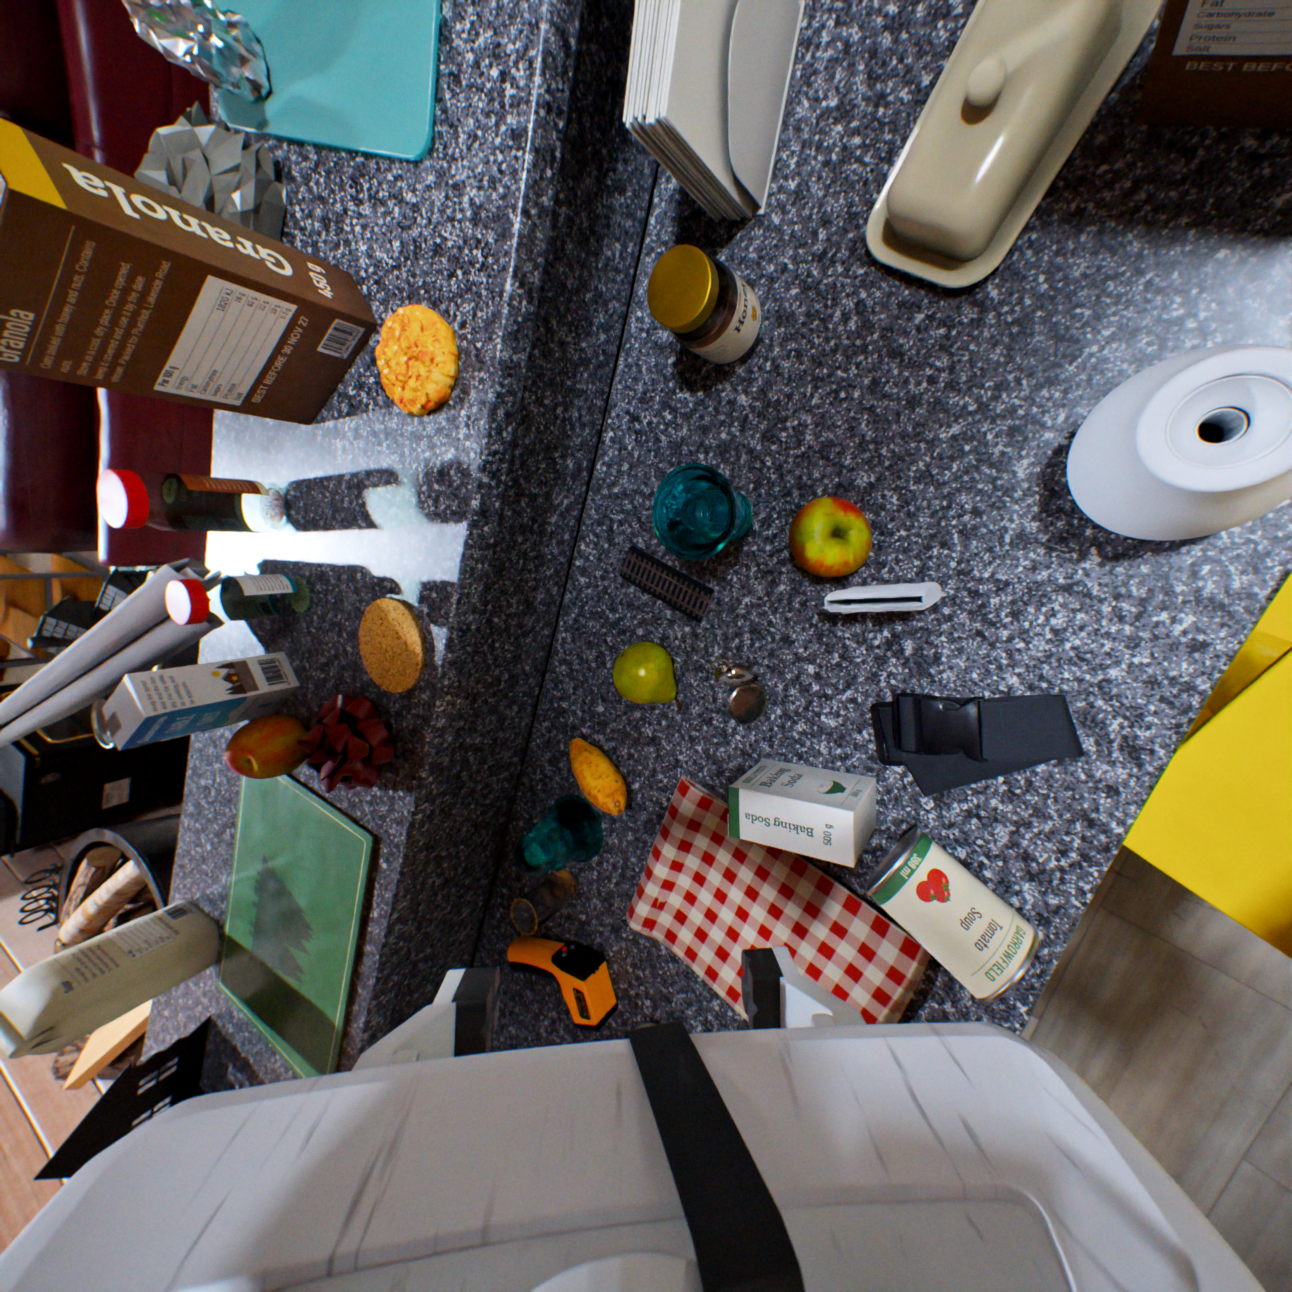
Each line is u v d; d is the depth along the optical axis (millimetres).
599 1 541
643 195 653
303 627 729
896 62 537
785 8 547
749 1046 146
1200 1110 1291
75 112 1388
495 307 528
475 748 759
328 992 764
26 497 1541
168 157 602
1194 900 1247
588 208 600
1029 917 552
